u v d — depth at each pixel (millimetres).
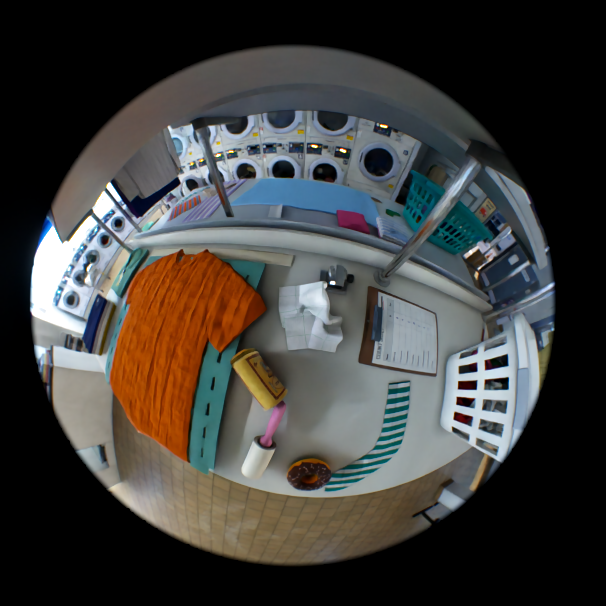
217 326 287
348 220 444
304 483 141
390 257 332
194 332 283
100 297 265
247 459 163
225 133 1029
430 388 237
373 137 878
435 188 251
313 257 405
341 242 343
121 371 210
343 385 266
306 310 310
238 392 259
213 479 548
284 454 198
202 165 1589
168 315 296
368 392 255
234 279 343
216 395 234
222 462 175
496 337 101
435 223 148
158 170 324
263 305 322
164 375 233
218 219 401
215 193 660
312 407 248
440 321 318
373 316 327
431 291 365
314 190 617
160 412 190
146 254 451
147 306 310
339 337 275
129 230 2074
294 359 292
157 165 296
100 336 245
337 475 162
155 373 232
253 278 347
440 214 129
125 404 167
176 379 234
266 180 707
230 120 162
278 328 320
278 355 295
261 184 671
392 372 270
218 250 421
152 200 434
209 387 240
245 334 313
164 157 299
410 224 521
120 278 379
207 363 261
